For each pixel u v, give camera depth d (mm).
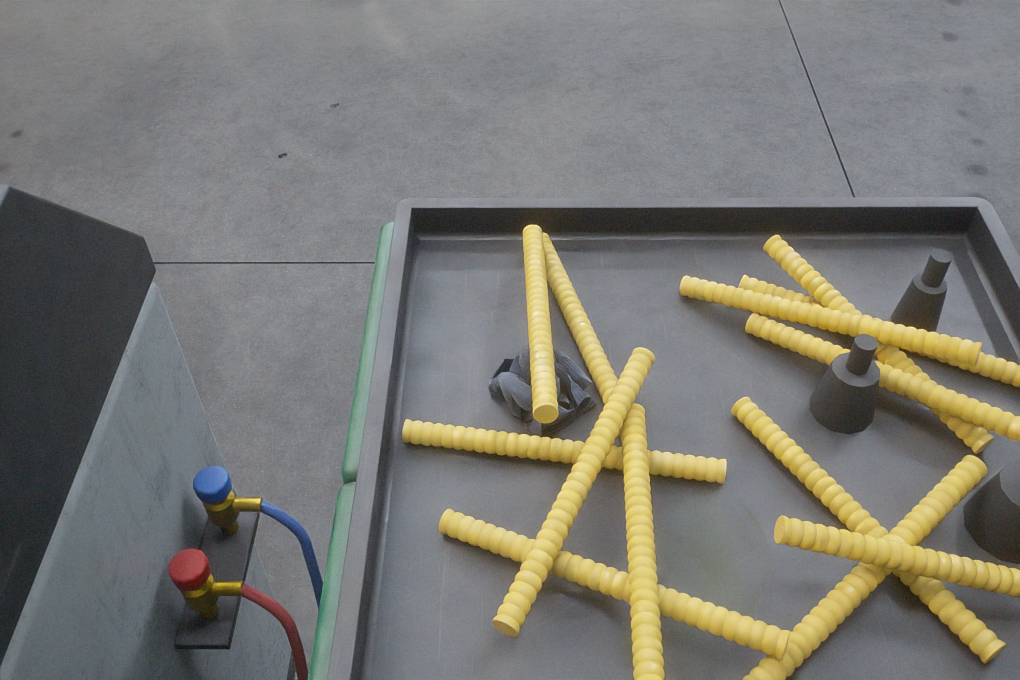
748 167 2359
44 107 2577
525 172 2355
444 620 536
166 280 2098
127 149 2439
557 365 636
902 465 606
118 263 756
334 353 1942
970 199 744
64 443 668
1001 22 2837
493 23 2865
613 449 597
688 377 659
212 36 2830
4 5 2975
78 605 689
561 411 617
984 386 651
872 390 604
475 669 517
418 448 620
